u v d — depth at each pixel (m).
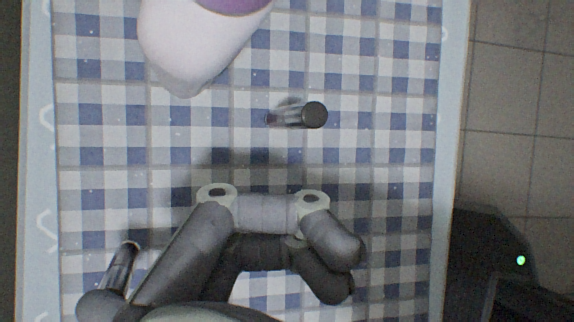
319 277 0.142
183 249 0.128
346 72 0.322
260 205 0.154
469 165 1.410
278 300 0.323
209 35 0.132
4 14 0.355
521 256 1.171
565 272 1.567
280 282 0.322
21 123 0.270
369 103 0.330
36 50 0.266
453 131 0.355
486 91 1.403
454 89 0.352
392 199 0.343
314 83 0.316
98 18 0.272
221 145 0.301
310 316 0.331
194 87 0.182
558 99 1.489
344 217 0.331
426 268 0.357
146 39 0.140
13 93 0.383
